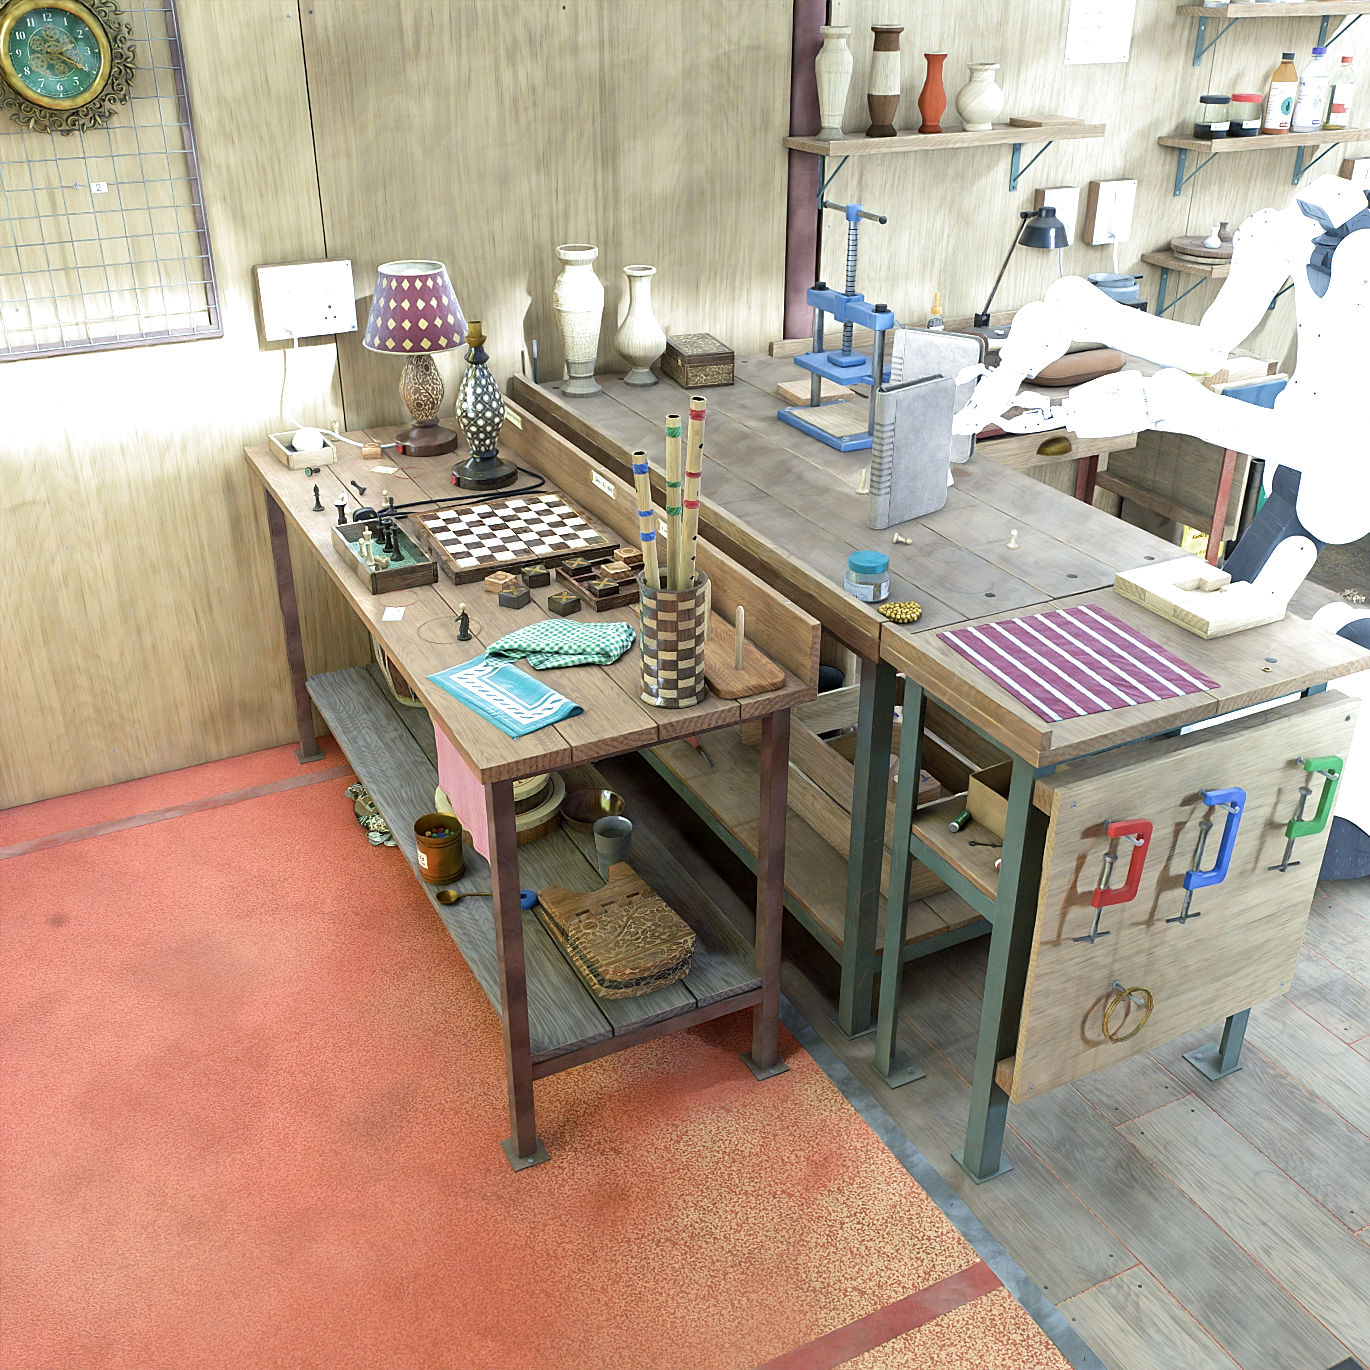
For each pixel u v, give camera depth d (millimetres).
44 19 2517
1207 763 1949
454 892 2532
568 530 2548
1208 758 1945
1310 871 2185
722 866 2962
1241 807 1955
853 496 2628
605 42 3058
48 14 2516
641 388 3254
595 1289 2037
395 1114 2340
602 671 2114
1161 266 4040
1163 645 2078
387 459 2968
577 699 2036
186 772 3297
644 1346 1955
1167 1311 2002
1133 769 1884
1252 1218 2147
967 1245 2105
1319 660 2035
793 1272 2063
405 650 2176
